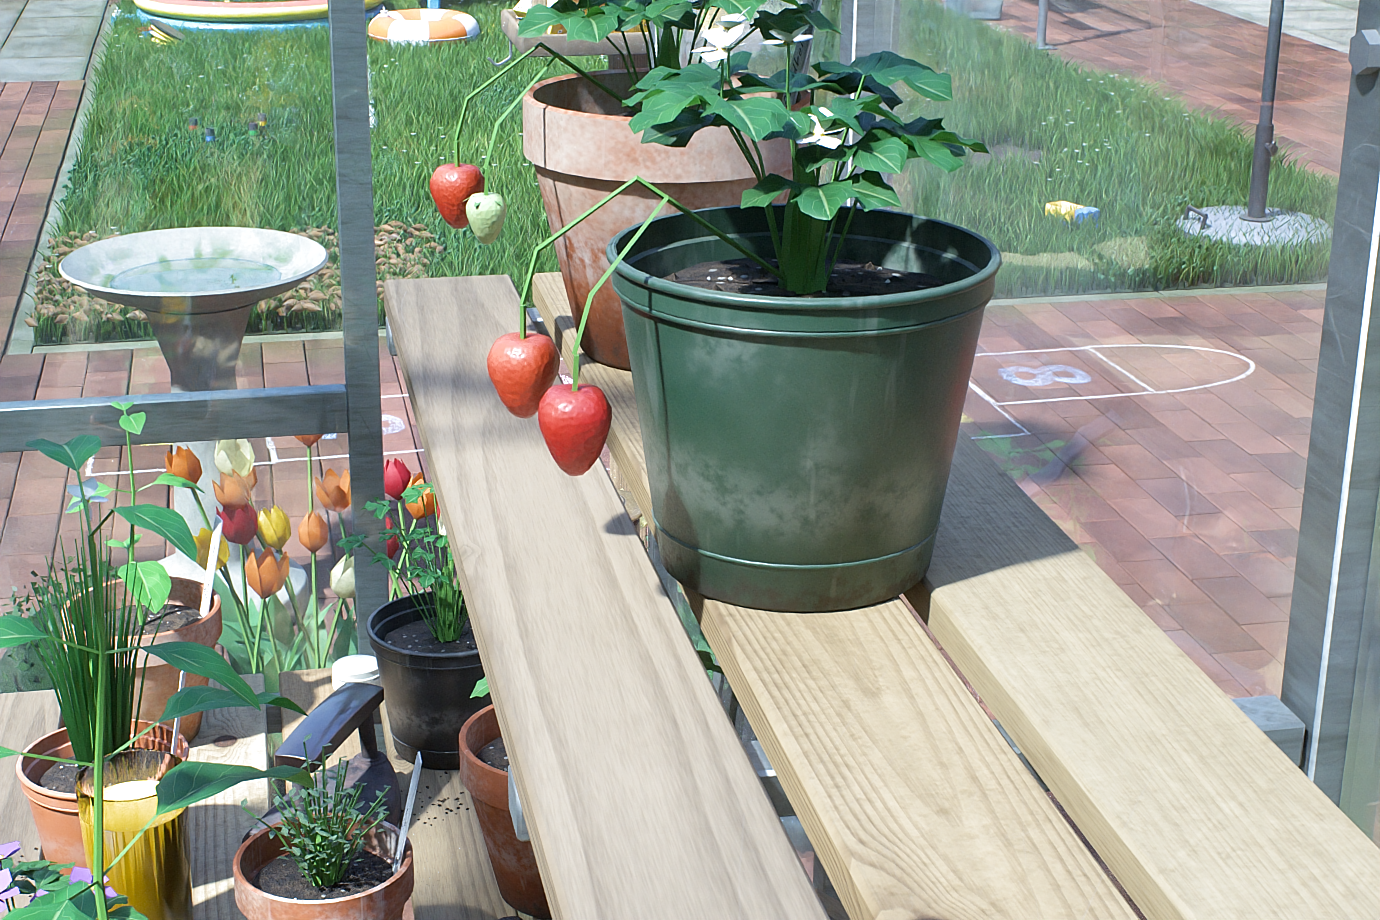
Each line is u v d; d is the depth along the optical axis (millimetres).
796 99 1063
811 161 741
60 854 1449
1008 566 828
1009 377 5240
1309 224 6422
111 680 1455
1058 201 6690
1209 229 6379
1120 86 8427
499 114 7948
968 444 960
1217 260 6030
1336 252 710
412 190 6833
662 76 768
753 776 669
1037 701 719
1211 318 5739
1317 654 740
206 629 1652
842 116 748
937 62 9032
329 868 1332
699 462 769
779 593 781
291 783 1636
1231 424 4921
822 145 751
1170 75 9262
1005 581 815
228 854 1537
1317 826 642
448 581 1585
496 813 1423
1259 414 4990
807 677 735
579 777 667
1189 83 9084
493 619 778
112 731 1455
